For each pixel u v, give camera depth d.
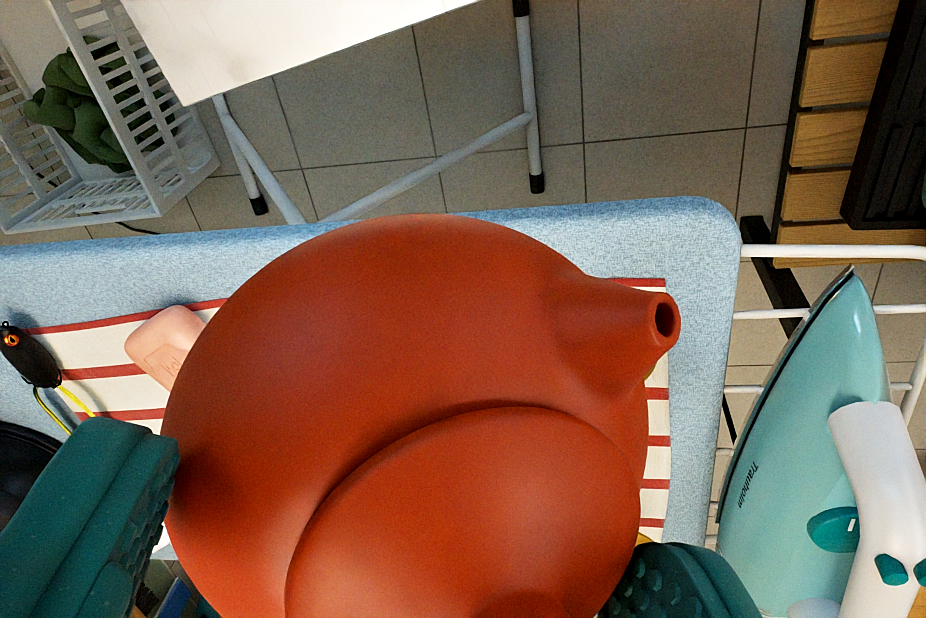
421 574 0.073
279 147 1.314
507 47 1.135
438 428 0.074
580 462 0.080
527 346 0.083
